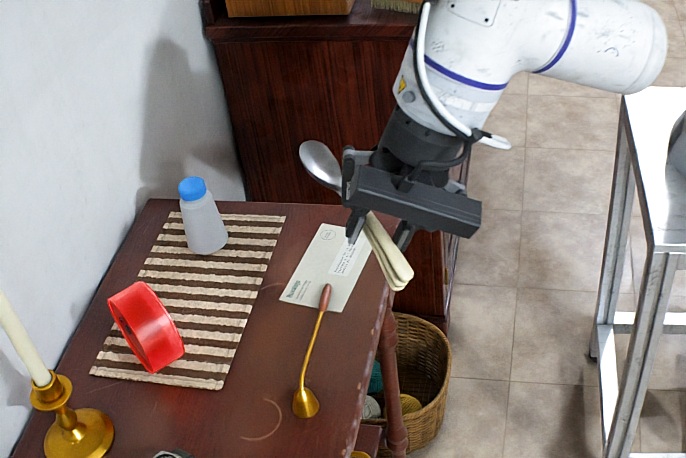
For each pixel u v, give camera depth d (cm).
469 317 203.5
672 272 114.3
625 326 177.9
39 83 102.4
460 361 193.8
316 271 114.6
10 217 98.3
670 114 133.2
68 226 111.9
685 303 196.4
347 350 103.7
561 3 69.6
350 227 86.3
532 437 175.3
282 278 114.7
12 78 96.5
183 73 146.0
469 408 183.5
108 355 107.7
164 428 98.2
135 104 129.0
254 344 106.4
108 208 122.7
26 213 101.7
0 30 93.0
